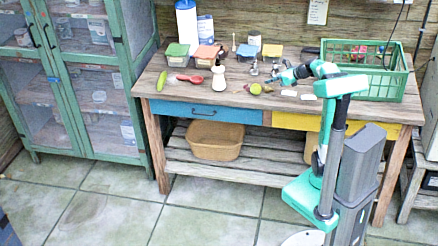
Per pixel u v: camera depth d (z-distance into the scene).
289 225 2.571
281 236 2.513
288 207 2.677
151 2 2.536
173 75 2.346
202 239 2.525
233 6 2.502
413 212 2.597
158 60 2.480
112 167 3.039
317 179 1.850
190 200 2.762
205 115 2.214
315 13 2.380
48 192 2.883
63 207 2.773
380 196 2.360
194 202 2.748
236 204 2.717
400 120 1.970
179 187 2.855
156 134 2.467
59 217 2.712
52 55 2.385
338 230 1.833
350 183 1.659
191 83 2.275
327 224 1.752
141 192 2.839
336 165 1.571
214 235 2.543
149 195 2.815
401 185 2.535
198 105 2.233
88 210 2.742
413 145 2.338
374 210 2.473
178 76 2.292
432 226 2.511
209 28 2.472
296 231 2.535
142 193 2.832
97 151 2.897
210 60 2.417
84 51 2.549
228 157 2.660
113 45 2.436
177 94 2.202
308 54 2.445
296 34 2.521
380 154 1.665
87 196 2.836
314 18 2.400
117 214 2.704
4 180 2.994
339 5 2.353
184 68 2.397
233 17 2.553
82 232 2.609
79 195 2.846
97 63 2.346
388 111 2.005
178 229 2.590
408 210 2.446
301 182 1.923
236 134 2.788
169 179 2.918
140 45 2.467
